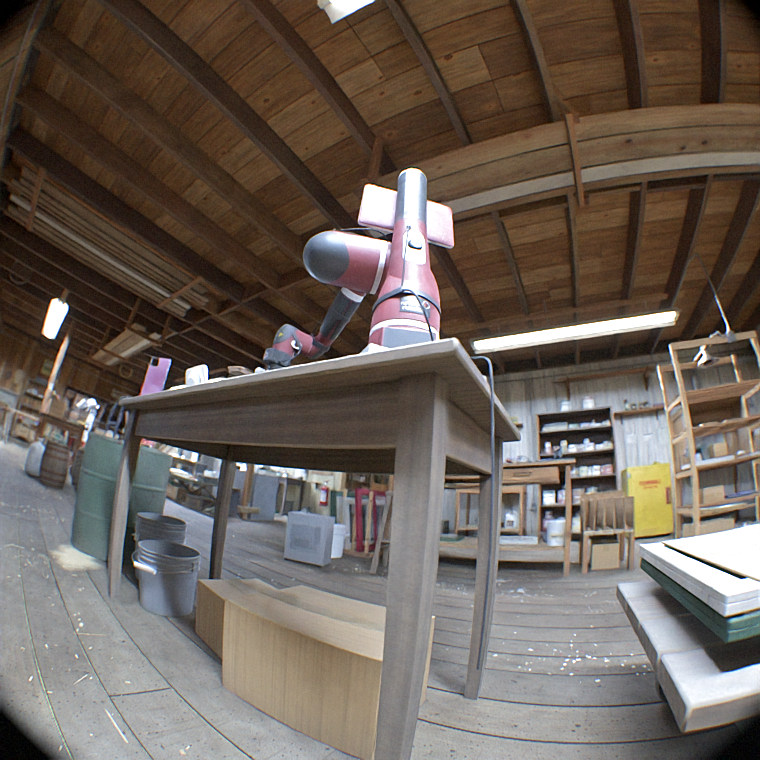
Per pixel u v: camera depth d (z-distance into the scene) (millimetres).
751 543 288
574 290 3113
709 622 190
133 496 1251
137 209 2555
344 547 2770
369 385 529
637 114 1089
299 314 4429
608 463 3834
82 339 5247
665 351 3888
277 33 1127
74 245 2623
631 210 2113
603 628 876
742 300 2509
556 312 3375
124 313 4335
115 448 1251
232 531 2934
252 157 2155
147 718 295
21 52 589
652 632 293
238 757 282
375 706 389
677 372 1972
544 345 4625
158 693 389
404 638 329
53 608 491
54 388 6159
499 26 1149
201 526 2796
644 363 4008
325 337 1271
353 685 421
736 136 891
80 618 527
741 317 3019
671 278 2700
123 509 891
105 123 1599
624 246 2573
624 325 2957
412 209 739
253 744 331
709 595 206
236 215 2746
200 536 2312
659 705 325
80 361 6732
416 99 1697
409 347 433
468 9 1086
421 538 376
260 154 2135
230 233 2974
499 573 2120
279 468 6839
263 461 1247
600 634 829
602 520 1979
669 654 217
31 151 1446
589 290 3296
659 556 425
